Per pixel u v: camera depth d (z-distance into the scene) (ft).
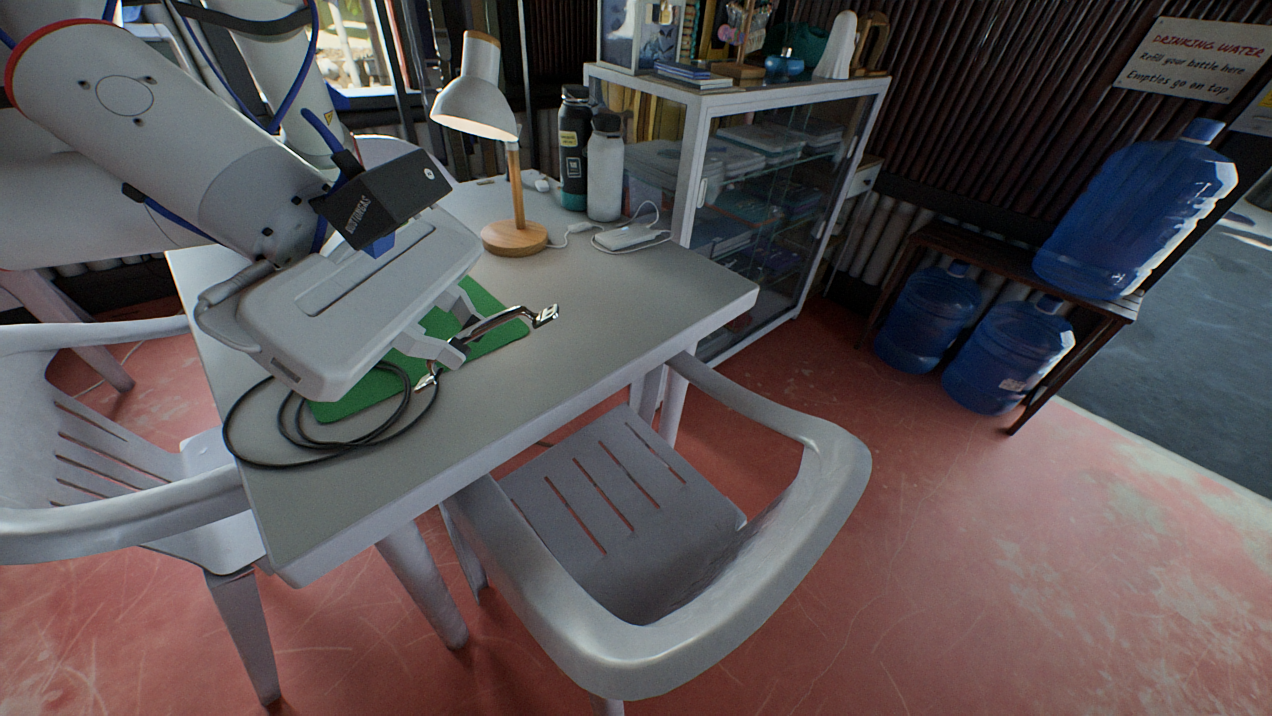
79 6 1.258
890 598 3.824
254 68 2.064
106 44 0.817
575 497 2.840
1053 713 3.278
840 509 1.606
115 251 1.109
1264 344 7.611
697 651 1.289
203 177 0.857
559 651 1.491
